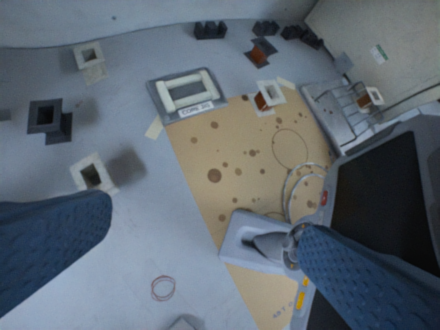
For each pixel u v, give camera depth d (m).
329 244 0.073
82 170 0.220
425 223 0.072
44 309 0.193
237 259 0.237
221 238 0.284
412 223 0.077
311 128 0.403
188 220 0.280
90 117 0.279
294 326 0.118
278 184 0.339
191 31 0.395
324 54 0.528
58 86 0.275
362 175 0.124
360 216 0.112
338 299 0.058
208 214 0.290
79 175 0.214
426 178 0.077
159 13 0.343
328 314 0.099
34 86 0.263
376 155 0.116
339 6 0.429
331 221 0.140
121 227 0.249
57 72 0.281
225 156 0.326
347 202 0.130
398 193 0.089
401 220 0.082
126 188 0.267
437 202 0.070
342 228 0.124
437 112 0.705
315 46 0.509
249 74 0.399
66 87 0.279
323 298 0.109
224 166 0.320
